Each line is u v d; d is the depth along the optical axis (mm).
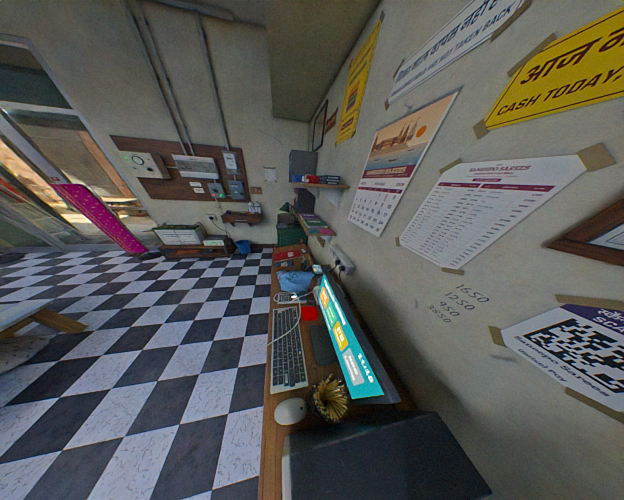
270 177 1998
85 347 1079
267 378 506
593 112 188
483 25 279
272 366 531
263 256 2522
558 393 222
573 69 198
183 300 1536
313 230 1101
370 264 676
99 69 1227
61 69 1200
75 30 1099
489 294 291
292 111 1444
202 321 1329
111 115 1407
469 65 304
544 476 238
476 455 324
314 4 567
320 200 1426
